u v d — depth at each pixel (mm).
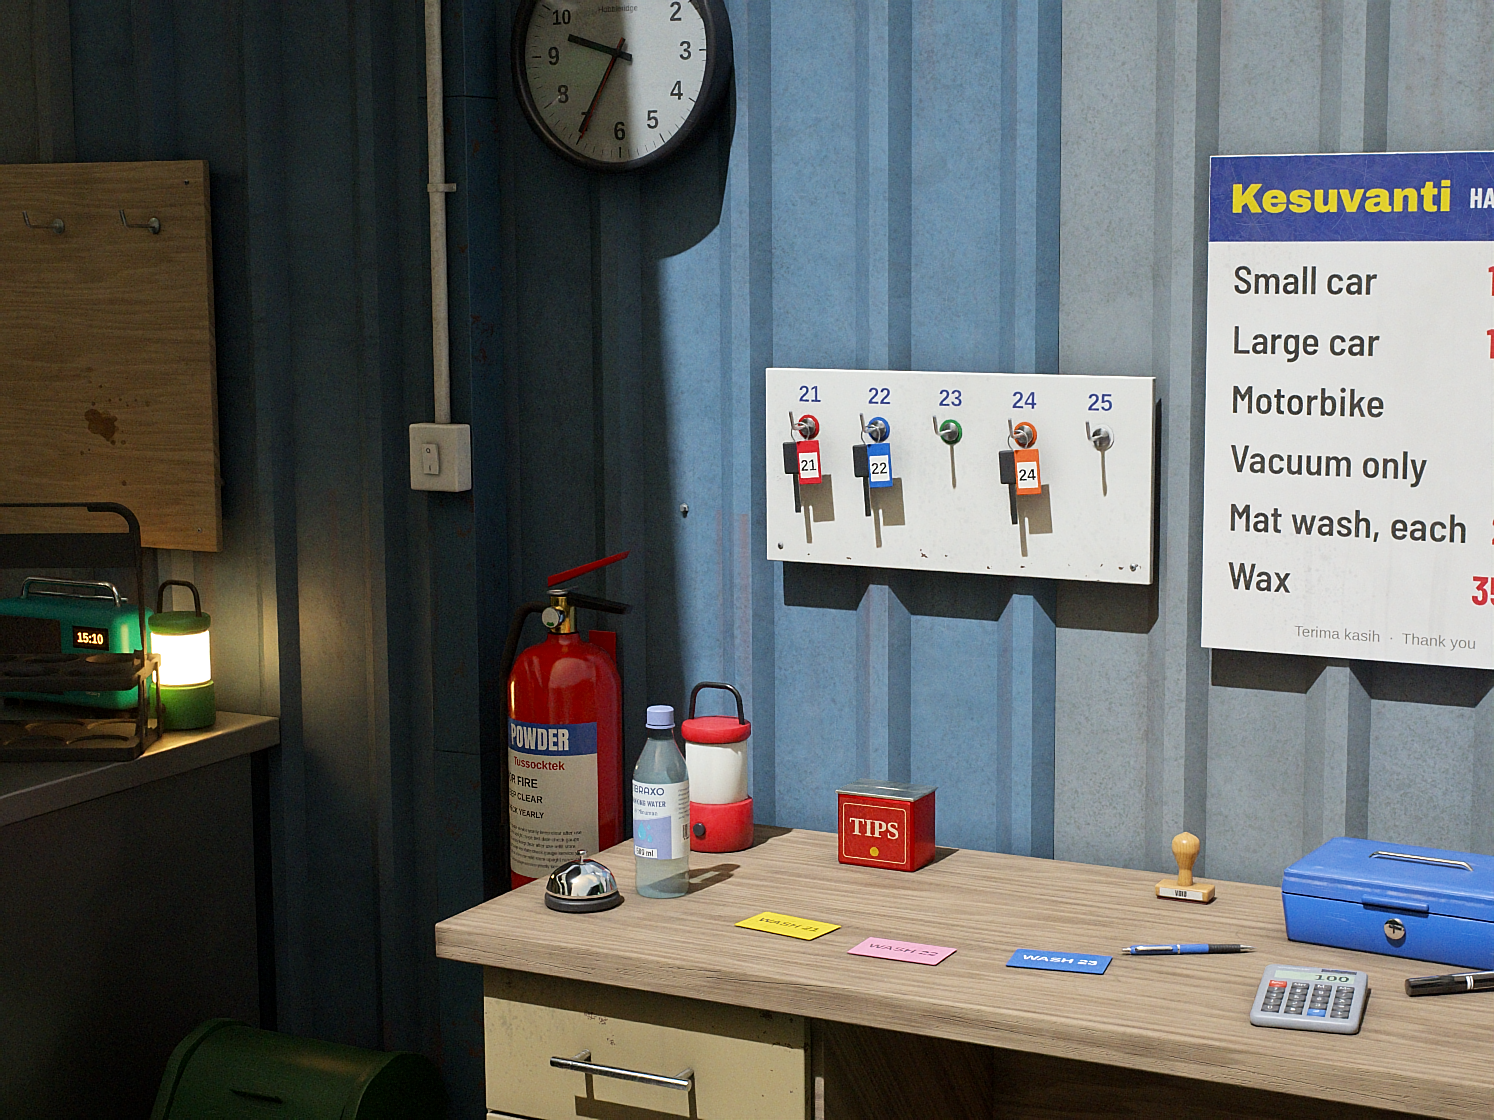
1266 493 2802
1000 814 3033
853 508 3038
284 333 3459
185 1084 3202
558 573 3142
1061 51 2884
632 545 3225
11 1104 3124
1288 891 2618
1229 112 2800
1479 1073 2223
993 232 2950
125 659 3394
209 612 3593
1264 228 2765
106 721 3401
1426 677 2775
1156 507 2889
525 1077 2727
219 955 3467
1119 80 2856
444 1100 3241
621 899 2812
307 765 3543
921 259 2998
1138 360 2887
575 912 2757
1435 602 2728
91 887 3230
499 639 3273
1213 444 2824
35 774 3155
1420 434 2713
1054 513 2915
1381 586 2754
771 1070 2577
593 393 3238
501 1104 2747
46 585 3735
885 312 3003
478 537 3215
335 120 3380
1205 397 2846
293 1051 3190
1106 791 2973
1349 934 2592
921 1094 2807
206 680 3444
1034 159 2889
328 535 3474
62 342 3606
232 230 3487
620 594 3230
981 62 2930
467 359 3180
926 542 2998
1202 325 2832
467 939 2704
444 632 3250
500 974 2726
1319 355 2754
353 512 3449
